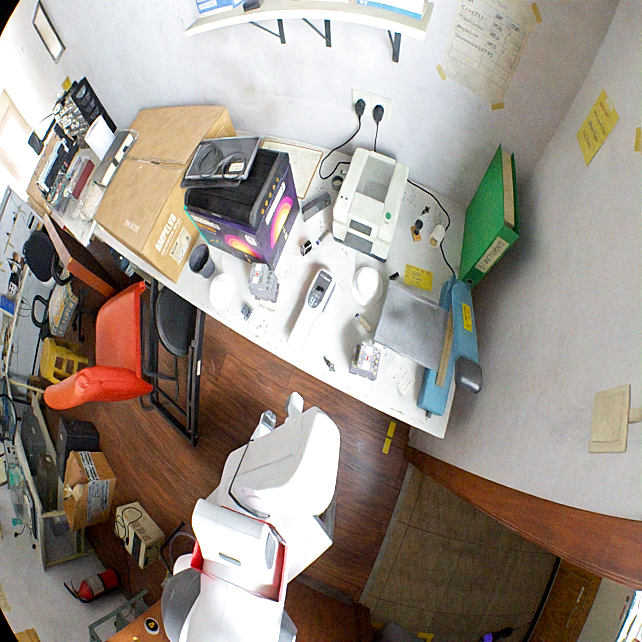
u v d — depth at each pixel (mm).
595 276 271
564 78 289
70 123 978
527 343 497
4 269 850
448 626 1010
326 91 747
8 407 726
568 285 361
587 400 248
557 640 500
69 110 816
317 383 1463
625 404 153
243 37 620
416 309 704
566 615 563
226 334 1562
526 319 524
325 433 223
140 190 702
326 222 868
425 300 696
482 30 355
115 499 1282
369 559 1198
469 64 453
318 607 941
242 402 1455
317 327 781
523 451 399
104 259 1838
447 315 694
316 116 860
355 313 785
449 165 773
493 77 439
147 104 1003
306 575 1172
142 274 1422
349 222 726
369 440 1371
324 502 201
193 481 1341
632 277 168
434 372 664
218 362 1521
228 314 807
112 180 758
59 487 1014
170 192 680
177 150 726
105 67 708
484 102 516
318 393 1449
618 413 163
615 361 195
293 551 696
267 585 158
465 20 360
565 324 355
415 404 710
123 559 1148
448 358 665
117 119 1165
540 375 413
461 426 762
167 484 1332
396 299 714
